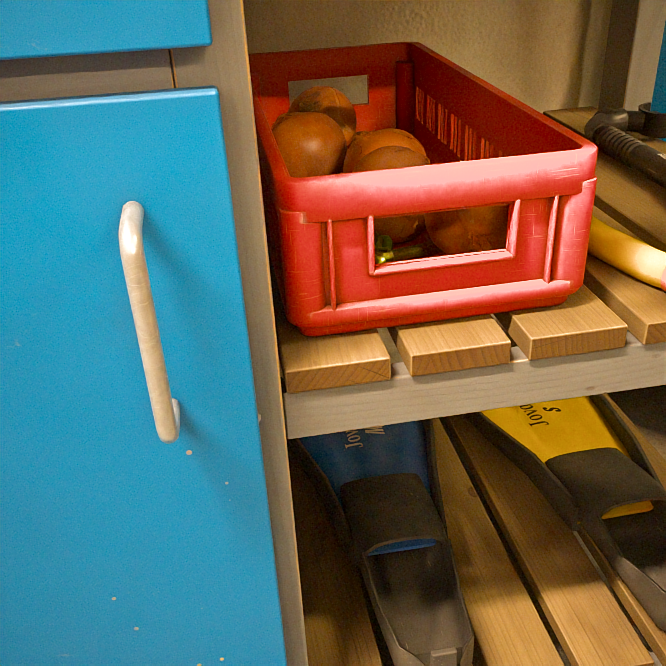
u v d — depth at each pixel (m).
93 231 0.386
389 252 0.556
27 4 0.332
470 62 0.989
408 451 0.910
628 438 0.890
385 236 0.579
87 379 0.427
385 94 0.857
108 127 0.363
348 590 0.777
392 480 0.842
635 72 0.924
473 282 0.505
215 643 0.550
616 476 0.813
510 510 0.867
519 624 0.733
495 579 0.781
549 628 0.894
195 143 0.374
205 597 0.526
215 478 0.477
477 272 0.502
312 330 0.501
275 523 0.529
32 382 0.422
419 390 0.501
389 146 0.583
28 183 0.369
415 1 0.940
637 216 0.663
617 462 0.844
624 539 0.800
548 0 0.968
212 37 0.368
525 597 0.760
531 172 0.466
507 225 0.492
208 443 0.463
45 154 0.364
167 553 0.500
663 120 0.831
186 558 0.506
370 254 0.474
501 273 0.506
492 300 0.506
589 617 0.737
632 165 0.755
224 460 0.472
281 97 0.838
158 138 0.369
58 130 0.360
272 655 0.568
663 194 0.706
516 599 0.758
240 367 0.441
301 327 0.503
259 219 0.418
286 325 0.522
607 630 0.724
